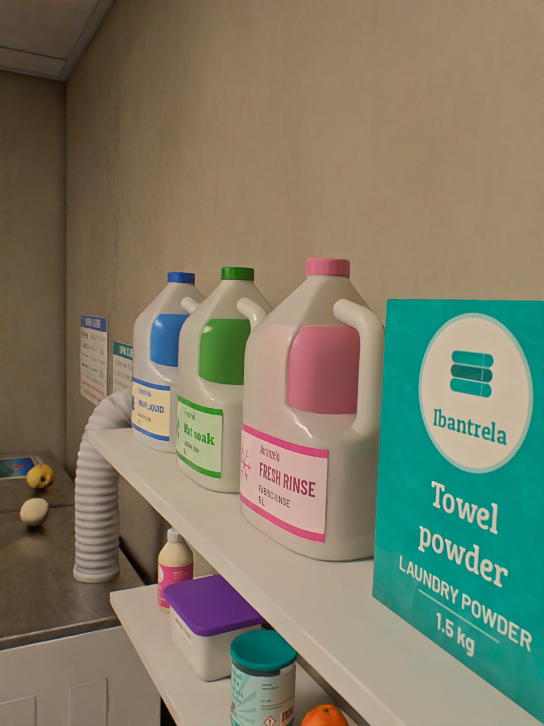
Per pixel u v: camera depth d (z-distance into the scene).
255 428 0.638
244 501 0.665
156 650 0.965
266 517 0.620
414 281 0.700
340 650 0.424
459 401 0.410
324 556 0.566
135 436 1.036
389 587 0.481
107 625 1.220
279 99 0.970
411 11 0.697
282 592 0.506
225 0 1.145
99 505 1.360
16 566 1.438
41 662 1.168
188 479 0.820
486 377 0.388
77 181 2.397
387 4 0.734
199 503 0.724
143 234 1.630
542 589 0.352
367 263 0.777
